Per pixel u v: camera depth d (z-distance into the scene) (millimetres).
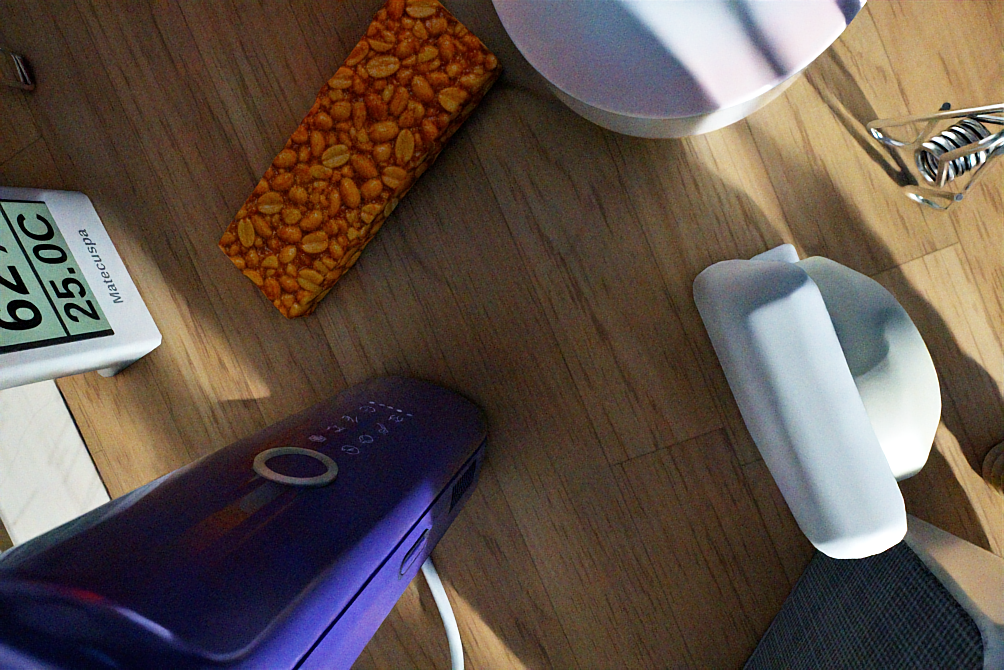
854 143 192
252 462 141
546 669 245
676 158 205
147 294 263
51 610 88
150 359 268
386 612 146
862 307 122
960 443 198
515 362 229
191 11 239
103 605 89
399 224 232
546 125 214
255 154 242
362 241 226
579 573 236
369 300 239
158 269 260
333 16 226
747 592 222
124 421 276
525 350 228
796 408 119
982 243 188
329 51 228
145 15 244
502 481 238
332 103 215
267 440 156
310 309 239
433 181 226
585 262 218
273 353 253
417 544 156
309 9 228
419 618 256
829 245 198
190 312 260
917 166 162
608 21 148
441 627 254
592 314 220
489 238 224
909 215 192
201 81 242
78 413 282
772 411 121
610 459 226
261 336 253
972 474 199
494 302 228
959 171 153
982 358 193
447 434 194
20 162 269
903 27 185
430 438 185
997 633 125
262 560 110
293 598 106
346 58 227
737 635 225
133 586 94
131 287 262
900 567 162
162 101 248
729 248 206
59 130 261
